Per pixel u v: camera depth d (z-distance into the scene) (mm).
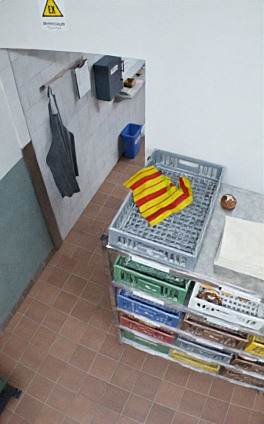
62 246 3346
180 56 1286
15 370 2446
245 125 1388
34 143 2417
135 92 3563
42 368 2466
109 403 2261
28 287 2938
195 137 1564
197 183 1661
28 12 1405
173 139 1633
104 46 1400
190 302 1518
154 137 1678
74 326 2735
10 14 1450
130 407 2234
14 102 2021
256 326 1428
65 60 2443
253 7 1002
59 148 2668
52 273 3122
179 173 1724
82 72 2692
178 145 1647
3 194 2233
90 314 2813
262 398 2192
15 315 2809
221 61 1222
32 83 2159
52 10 1350
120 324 2246
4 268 2483
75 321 2768
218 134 1490
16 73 1966
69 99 2696
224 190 1642
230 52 1176
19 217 2507
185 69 1321
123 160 4268
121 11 1236
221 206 1567
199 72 1303
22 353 2556
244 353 1710
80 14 1318
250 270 1270
